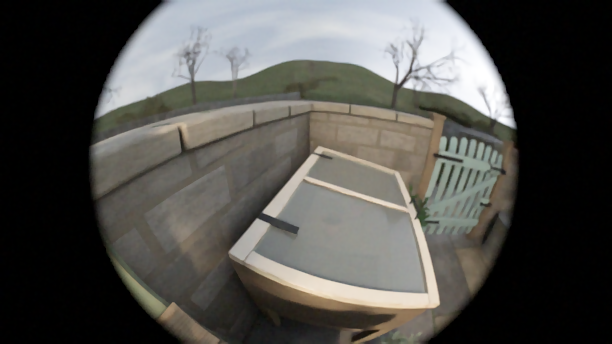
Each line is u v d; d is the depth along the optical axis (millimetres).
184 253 296
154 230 218
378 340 498
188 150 290
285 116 749
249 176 587
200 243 358
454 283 690
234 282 508
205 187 379
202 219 369
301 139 1113
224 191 458
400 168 1144
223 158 443
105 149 111
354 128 1155
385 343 340
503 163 712
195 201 345
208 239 391
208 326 309
